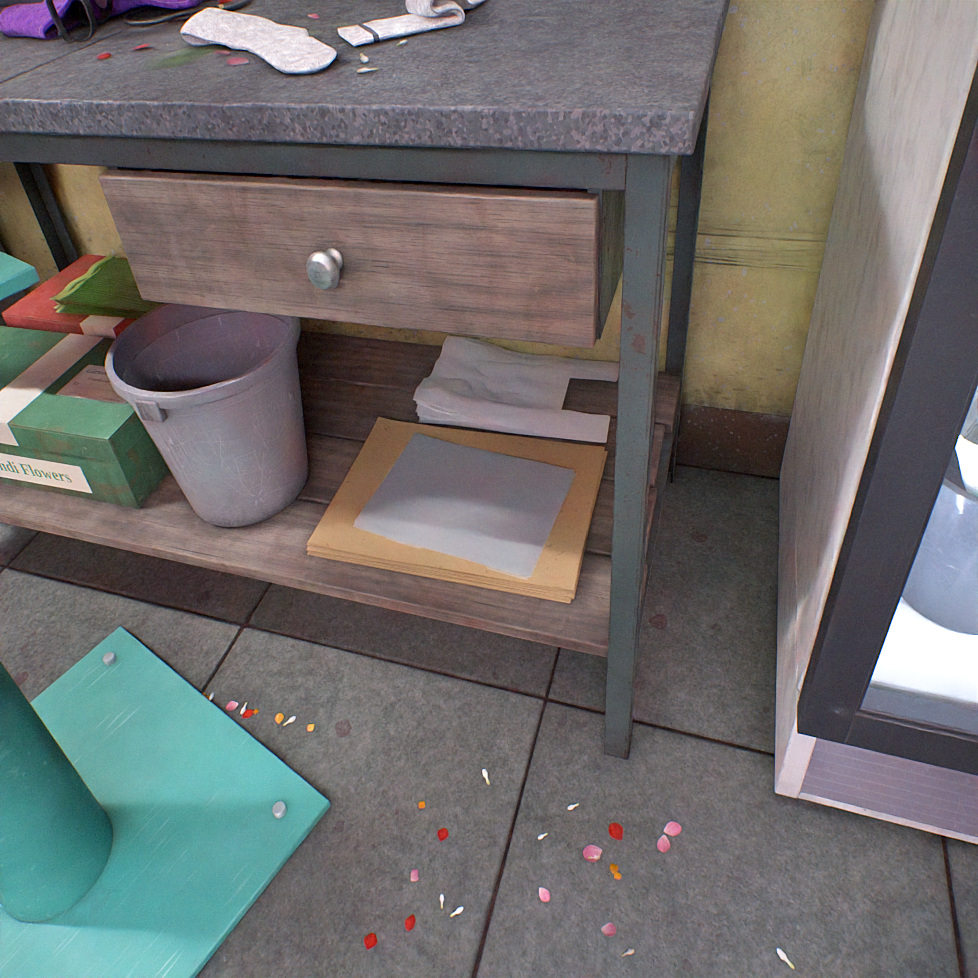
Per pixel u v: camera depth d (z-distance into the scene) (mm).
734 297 1289
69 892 970
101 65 794
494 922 939
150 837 1041
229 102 656
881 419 639
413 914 952
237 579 1395
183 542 1158
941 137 559
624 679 975
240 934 954
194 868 1005
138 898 984
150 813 1066
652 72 616
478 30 769
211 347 1222
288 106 640
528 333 707
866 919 907
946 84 563
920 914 906
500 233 658
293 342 1066
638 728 1112
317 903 973
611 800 1038
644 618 1254
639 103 562
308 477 1245
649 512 1122
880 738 829
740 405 1404
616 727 1040
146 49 832
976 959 868
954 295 544
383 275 720
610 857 983
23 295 1806
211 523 1174
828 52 1047
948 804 902
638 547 836
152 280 817
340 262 724
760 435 1427
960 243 523
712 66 672
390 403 1377
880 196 767
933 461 622
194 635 1308
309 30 834
